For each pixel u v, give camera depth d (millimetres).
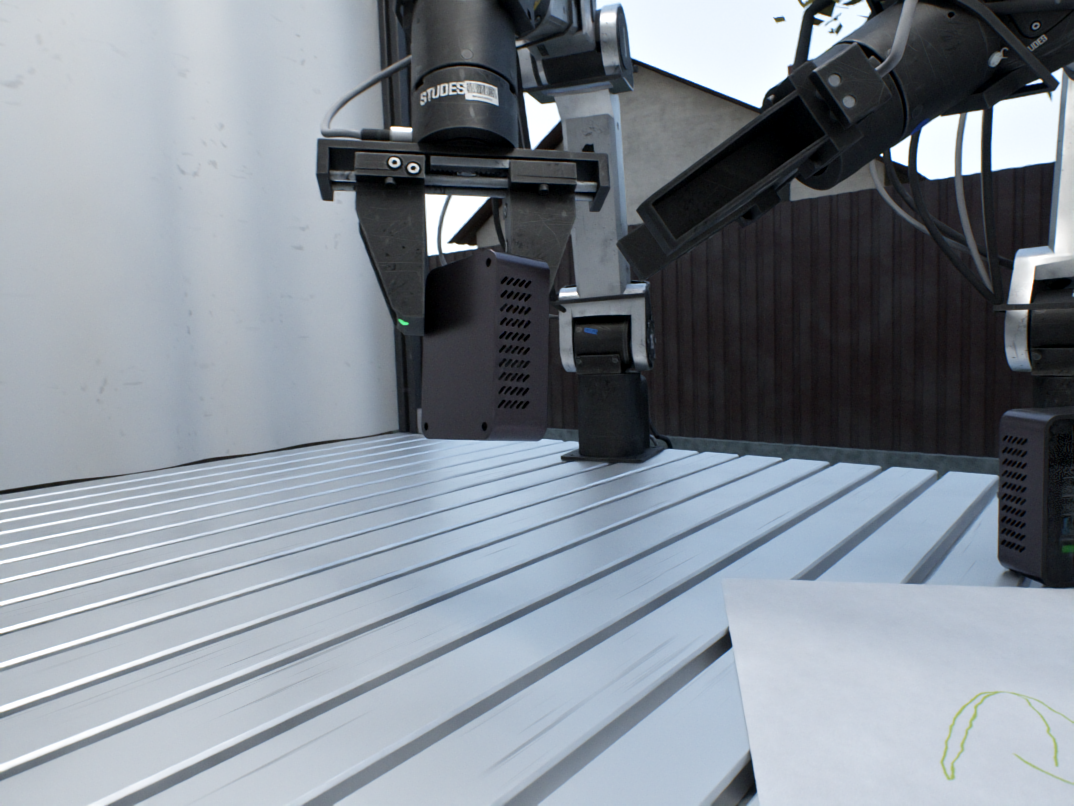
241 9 881
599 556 430
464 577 401
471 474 708
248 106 891
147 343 798
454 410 337
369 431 1038
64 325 748
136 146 787
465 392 330
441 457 822
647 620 331
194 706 267
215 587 399
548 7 491
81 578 424
